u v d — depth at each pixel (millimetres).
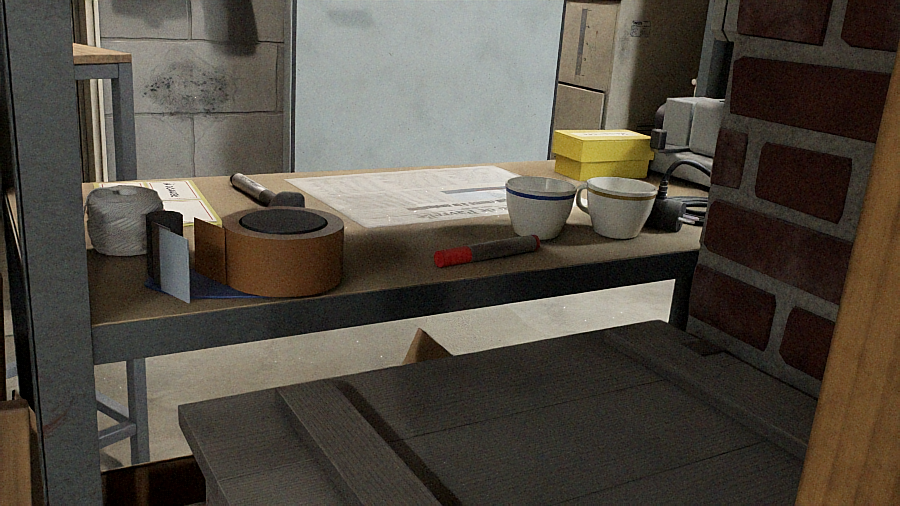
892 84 157
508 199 918
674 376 737
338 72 2340
